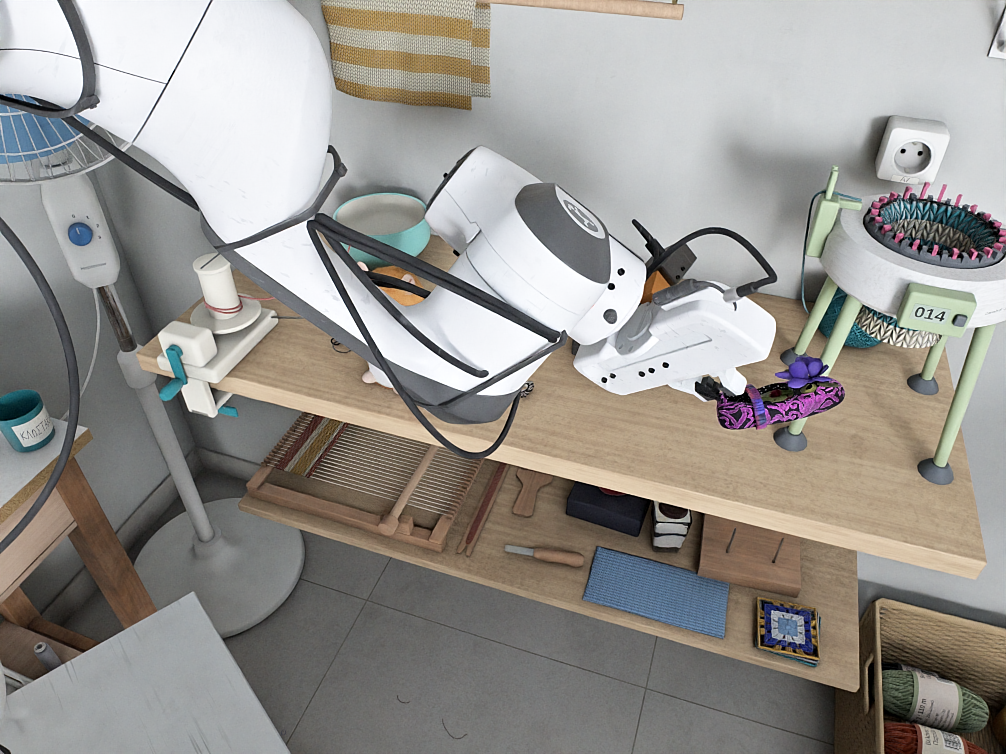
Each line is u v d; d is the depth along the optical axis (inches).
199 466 71.87
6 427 32.29
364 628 58.90
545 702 54.17
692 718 53.17
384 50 34.12
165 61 13.01
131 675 28.21
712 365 24.20
